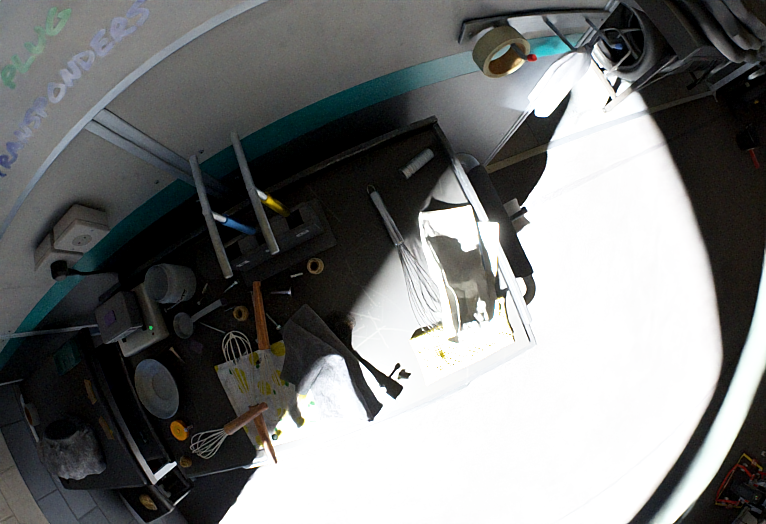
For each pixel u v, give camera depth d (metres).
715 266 1.537
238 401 0.570
